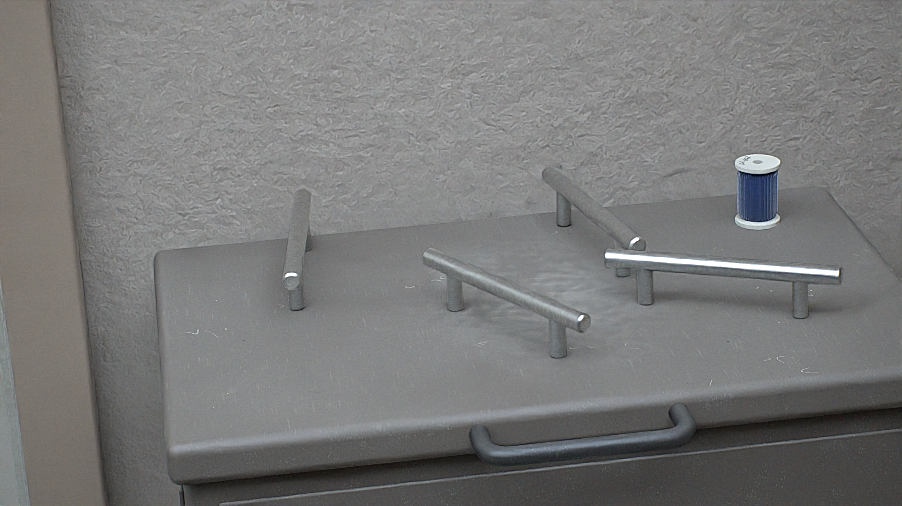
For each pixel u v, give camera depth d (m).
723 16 1.680
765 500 1.435
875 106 1.722
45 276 1.651
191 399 1.414
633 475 1.416
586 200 1.590
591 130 1.698
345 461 1.375
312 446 1.368
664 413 1.393
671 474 1.419
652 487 1.421
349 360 1.454
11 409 1.794
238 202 1.681
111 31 1.621
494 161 1.696
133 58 1.630
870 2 1.691
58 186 1.628
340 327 1.501
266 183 1.678
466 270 1.490
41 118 1.608
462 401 1.393
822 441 1.425
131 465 1.746
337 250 1.622
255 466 1.368
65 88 1.631
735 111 1.708
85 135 1.646
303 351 1.470
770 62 1.698
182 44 1.631
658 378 1.409
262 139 1.665
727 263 1.480
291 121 1.663
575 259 1.586
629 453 1.413
